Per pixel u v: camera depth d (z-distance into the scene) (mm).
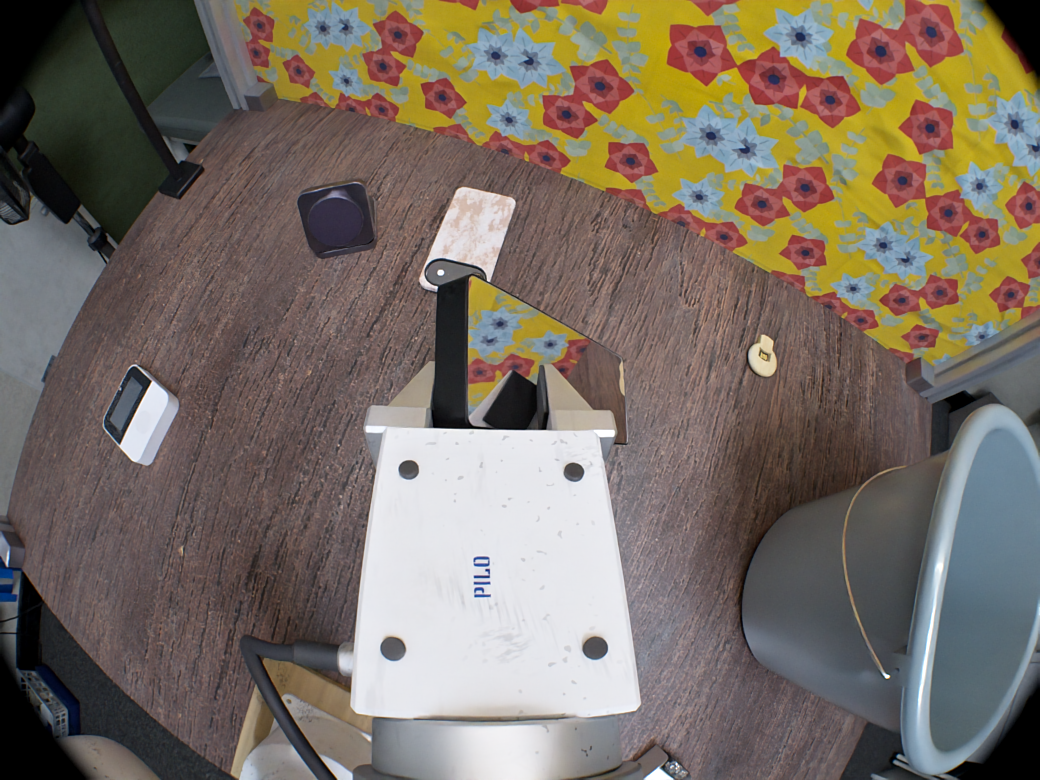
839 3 196
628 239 511
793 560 323
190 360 399
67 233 716
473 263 462
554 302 471
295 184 484
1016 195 213
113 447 353
